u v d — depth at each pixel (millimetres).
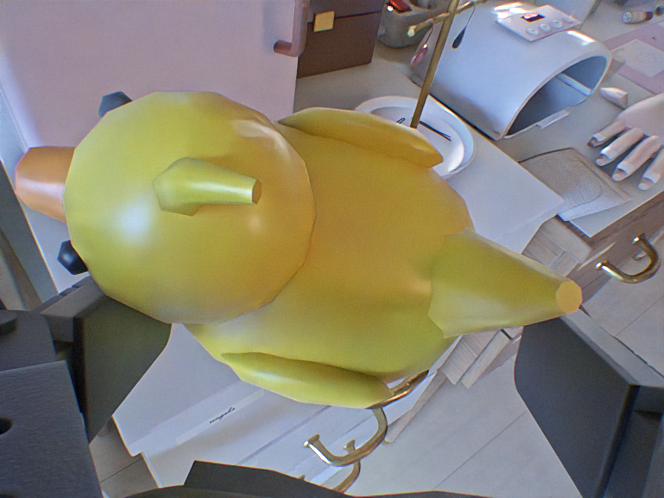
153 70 287
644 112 563
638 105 575
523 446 1104
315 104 467
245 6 294
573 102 607
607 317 1380
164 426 259
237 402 307
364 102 456
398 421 958
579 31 554
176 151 64
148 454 283
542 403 93
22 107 258
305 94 476
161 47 280
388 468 1034
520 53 511
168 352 284
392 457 1050
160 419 259
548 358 93
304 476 629
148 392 267
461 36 385
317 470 669
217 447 347
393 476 1025
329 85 492
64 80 260
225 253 66
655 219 592
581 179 492
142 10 259
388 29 633
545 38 522
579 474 78
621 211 486
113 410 84
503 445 1100
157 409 262
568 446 82
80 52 255
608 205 481
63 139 283
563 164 506
